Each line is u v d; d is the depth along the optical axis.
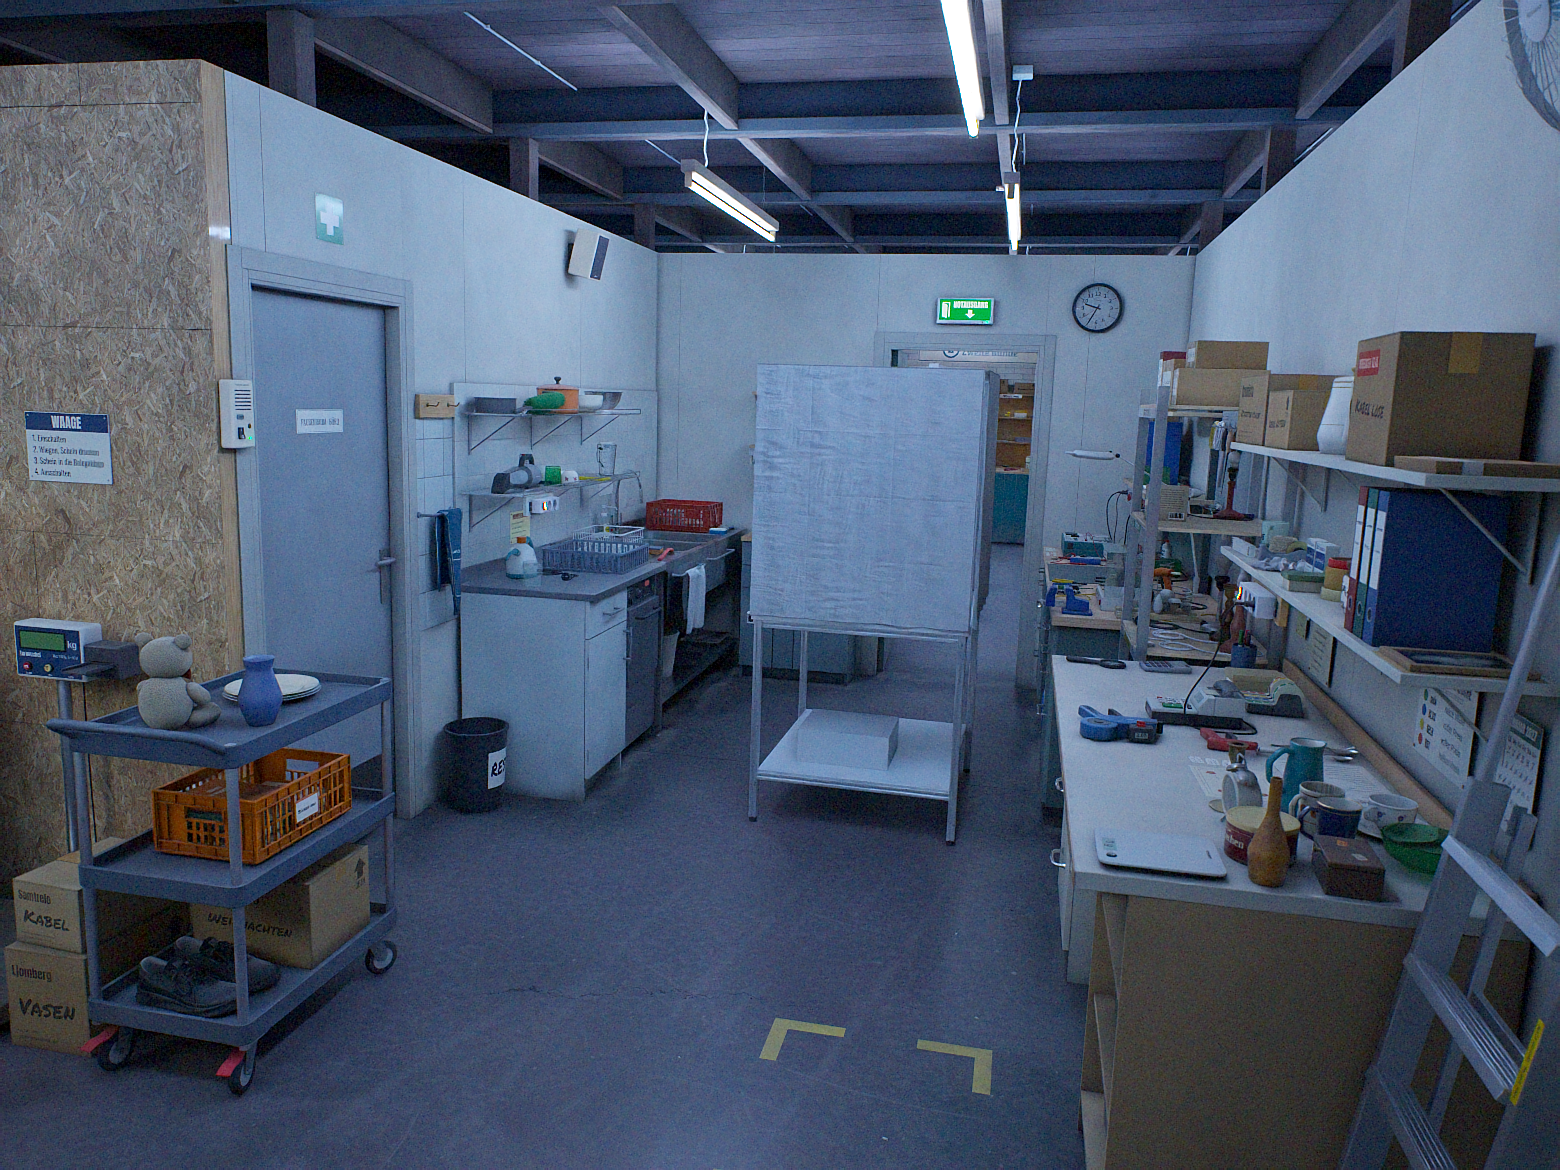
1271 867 1.928
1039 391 6.577
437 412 4.413
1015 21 3.972
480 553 4.867
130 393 3.298
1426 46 2.824
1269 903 1.920
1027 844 4.412
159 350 3.255
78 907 2.784
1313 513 3.412
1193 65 4.407
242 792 2.873
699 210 8.216
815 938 3.582
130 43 4.480
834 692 6.621
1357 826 2.066
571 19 4.108
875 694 6.606
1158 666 3.530
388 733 3.181
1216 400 3.606
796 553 4.318
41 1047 2.852
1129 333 6.427
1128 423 6.502
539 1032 3.005
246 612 3.421
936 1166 2.529
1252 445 3.160
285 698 2.989
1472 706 2.126
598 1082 2.796
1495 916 1.758
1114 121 4.518
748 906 3.792
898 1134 2.635
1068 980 3.361
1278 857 1.923
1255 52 4.224
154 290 3.229
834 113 4.804
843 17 3.990
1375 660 1.969
